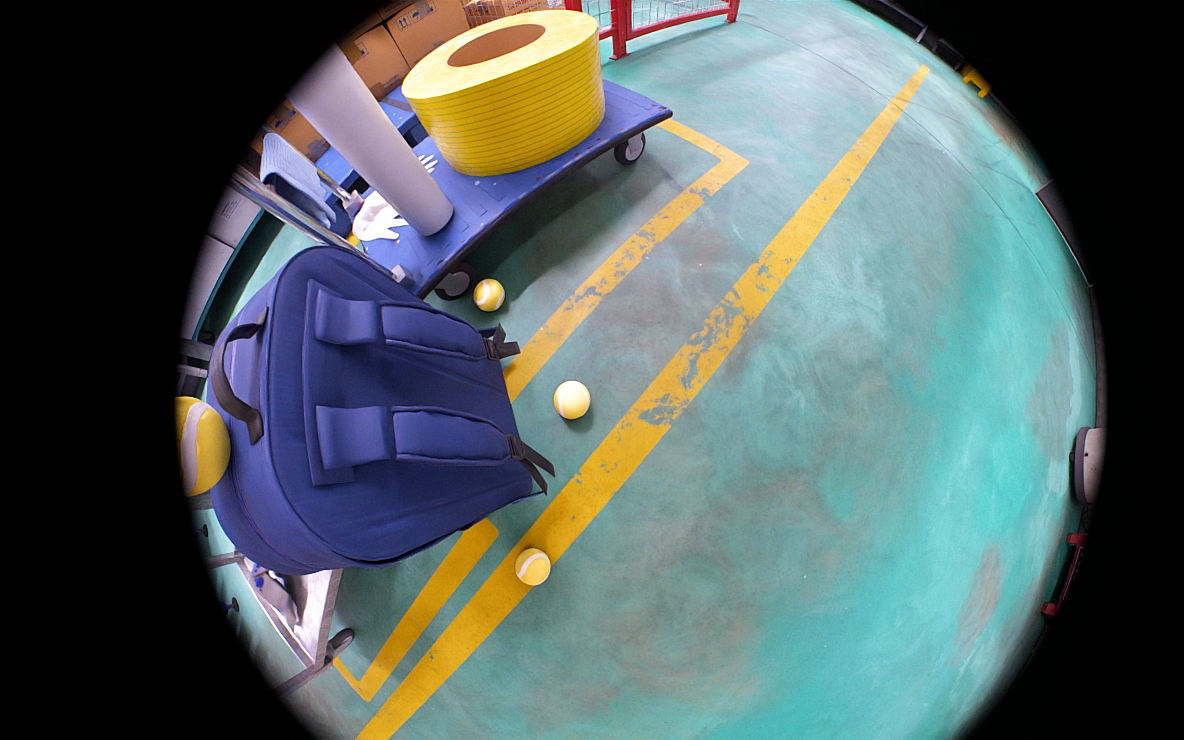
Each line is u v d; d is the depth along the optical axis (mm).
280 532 102
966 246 633
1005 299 611
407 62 498
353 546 135
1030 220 715
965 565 489
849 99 728
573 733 438
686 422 539
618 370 551
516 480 450
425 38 468
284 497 97
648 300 571
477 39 301
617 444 533
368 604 468
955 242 631
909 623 472
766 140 653
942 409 549
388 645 454
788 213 612
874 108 731
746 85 703
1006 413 550
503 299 545
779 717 444
